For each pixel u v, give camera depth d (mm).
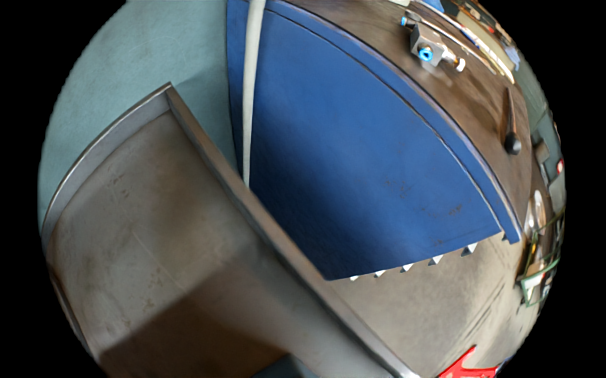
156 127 198
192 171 188
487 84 211
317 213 472
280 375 112
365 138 245
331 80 228
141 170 181
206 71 372
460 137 150
